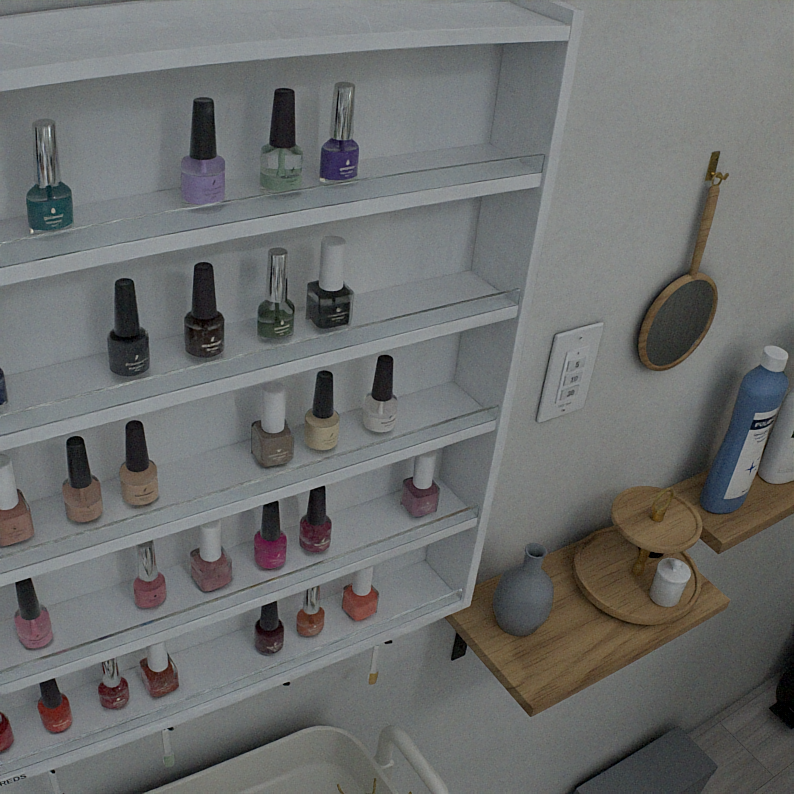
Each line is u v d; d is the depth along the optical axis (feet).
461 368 3.016
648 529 3.709
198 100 1.967
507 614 3.589
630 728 5.969
